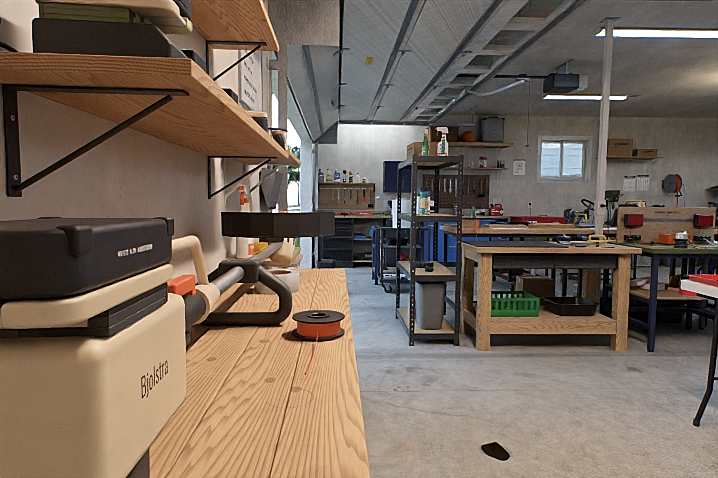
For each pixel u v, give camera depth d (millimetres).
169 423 519
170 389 399
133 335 329
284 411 553
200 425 515
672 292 3957
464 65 4645
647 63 5450
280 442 479
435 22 3543
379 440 2306
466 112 8428
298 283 1274
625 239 4130
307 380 643
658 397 2873
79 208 788
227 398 584
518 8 3285
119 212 931
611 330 3749
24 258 243
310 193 7877
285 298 911
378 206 8673
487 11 3296
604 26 4315
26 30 657
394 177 8370
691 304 4412
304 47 3355
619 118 8799
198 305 579
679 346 3903
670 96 7121
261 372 672
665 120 8848
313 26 2896
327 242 8122
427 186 8696
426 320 3903
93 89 614
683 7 3911
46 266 245
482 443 2291
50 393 278
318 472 428
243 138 1106
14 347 281
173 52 596
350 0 3171
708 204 9005
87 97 682
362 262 8734
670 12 4010
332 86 5245
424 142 3834
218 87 676
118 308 309
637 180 8897
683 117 8847
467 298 4138
